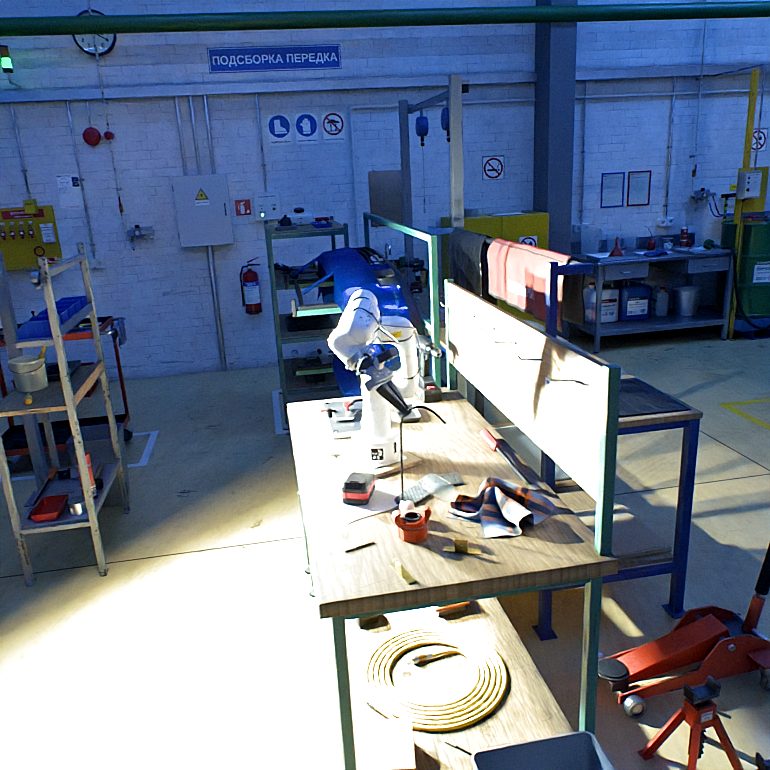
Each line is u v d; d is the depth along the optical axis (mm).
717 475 3946
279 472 4309
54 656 2741
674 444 4395
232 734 2309
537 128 6418
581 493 3309
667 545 2799
